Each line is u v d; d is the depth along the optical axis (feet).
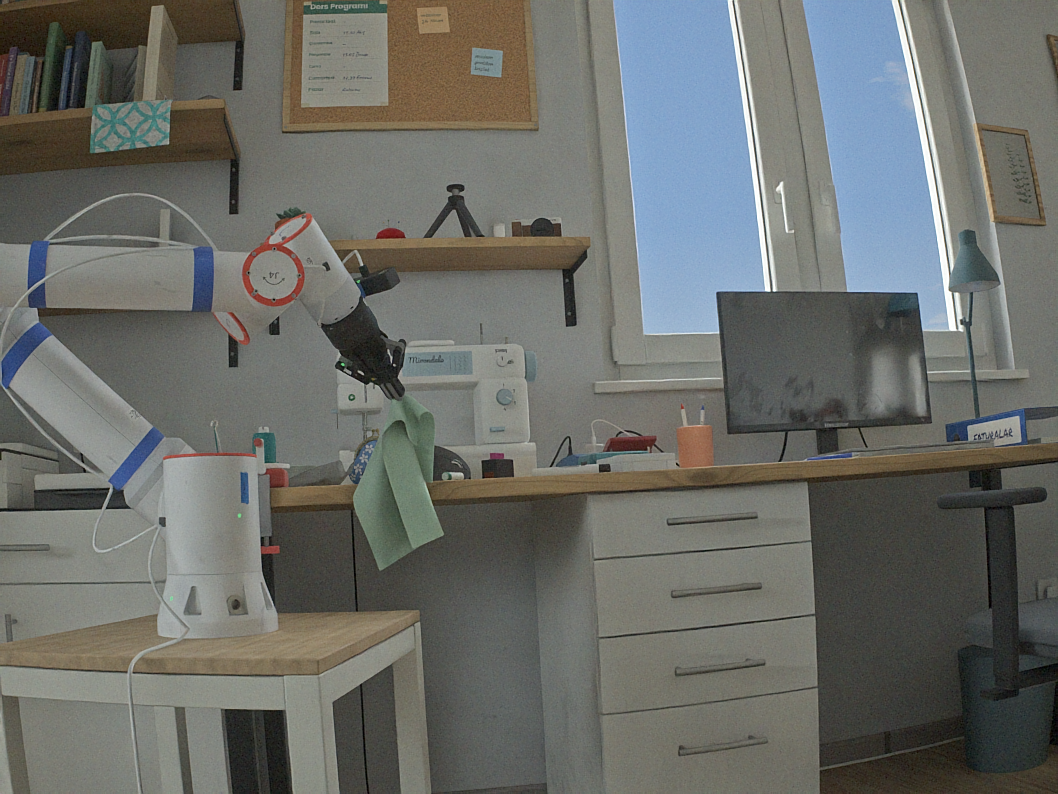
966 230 6.841
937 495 7.768
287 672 2.844
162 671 2.884
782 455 7.291
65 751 5.004
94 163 6.876
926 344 8.144
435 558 7.038
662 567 5.220
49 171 6.899
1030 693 6.232
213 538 3.523
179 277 3.649
